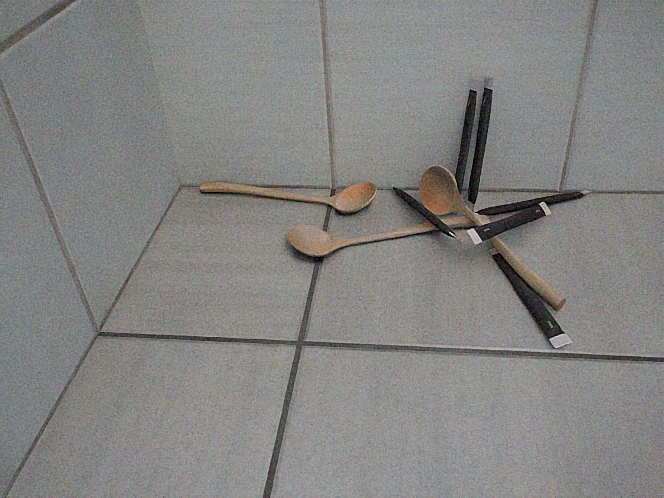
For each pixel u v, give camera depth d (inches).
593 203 21.53
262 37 19.99
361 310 18.00
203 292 18.98
